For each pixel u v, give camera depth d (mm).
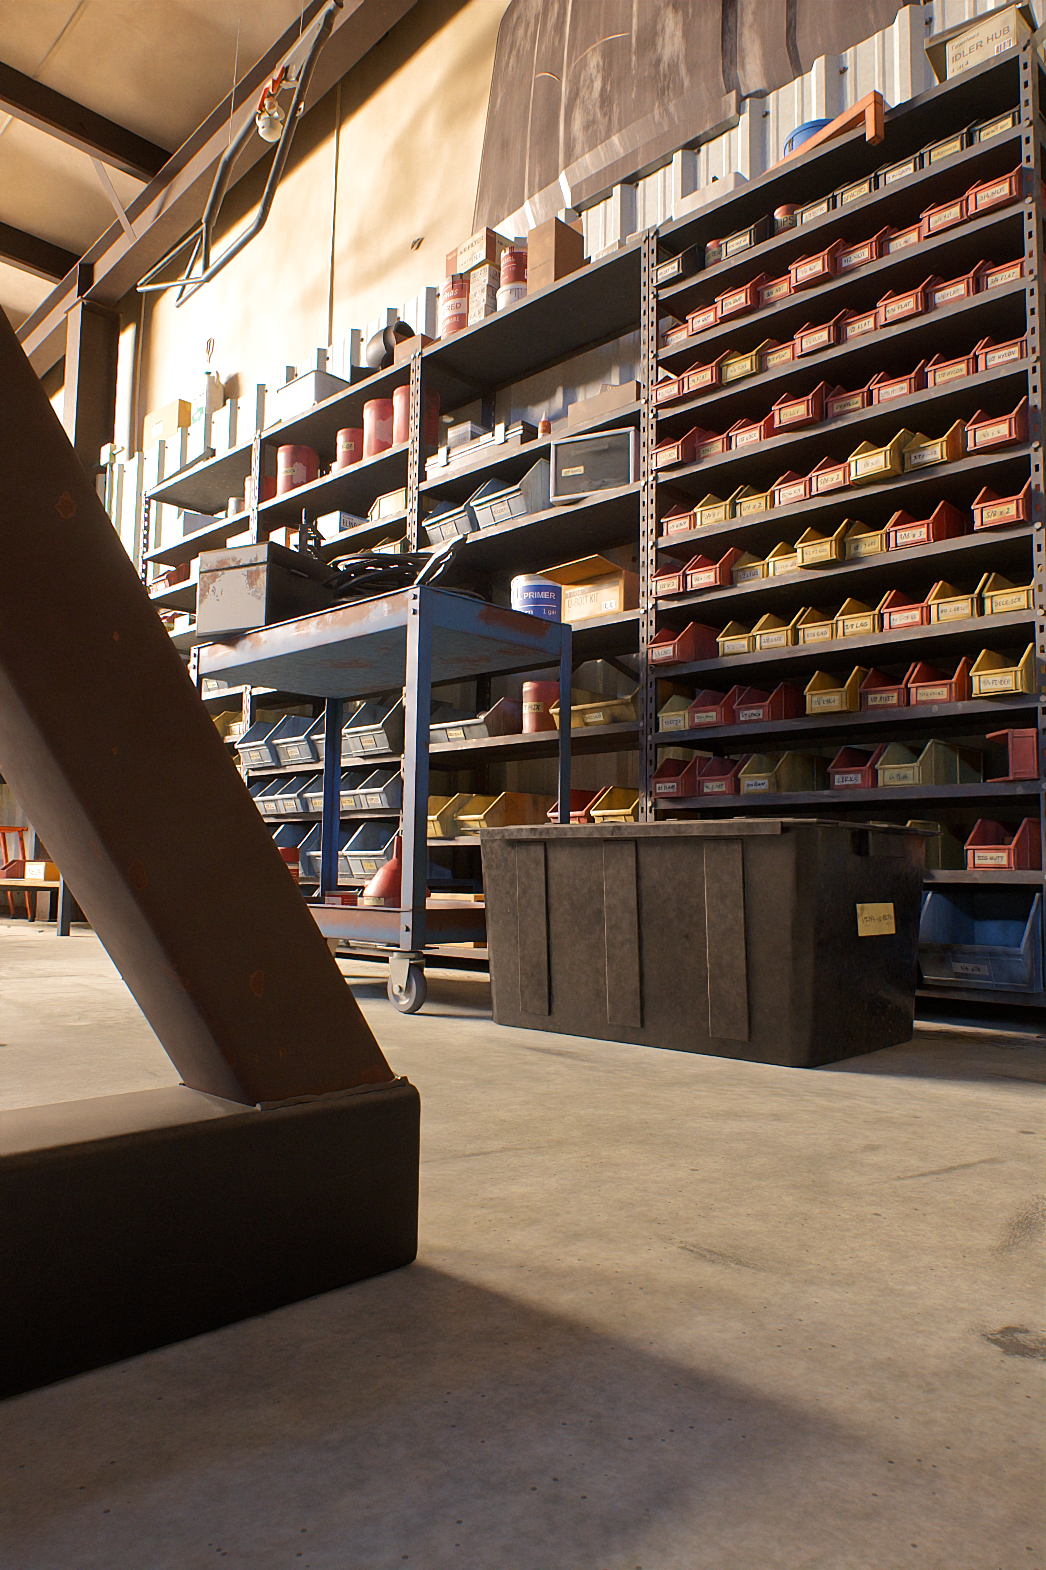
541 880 1873
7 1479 481
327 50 4226
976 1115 1255
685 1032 1673
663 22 3099
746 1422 541
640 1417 544
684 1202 904
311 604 2627
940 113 2228
